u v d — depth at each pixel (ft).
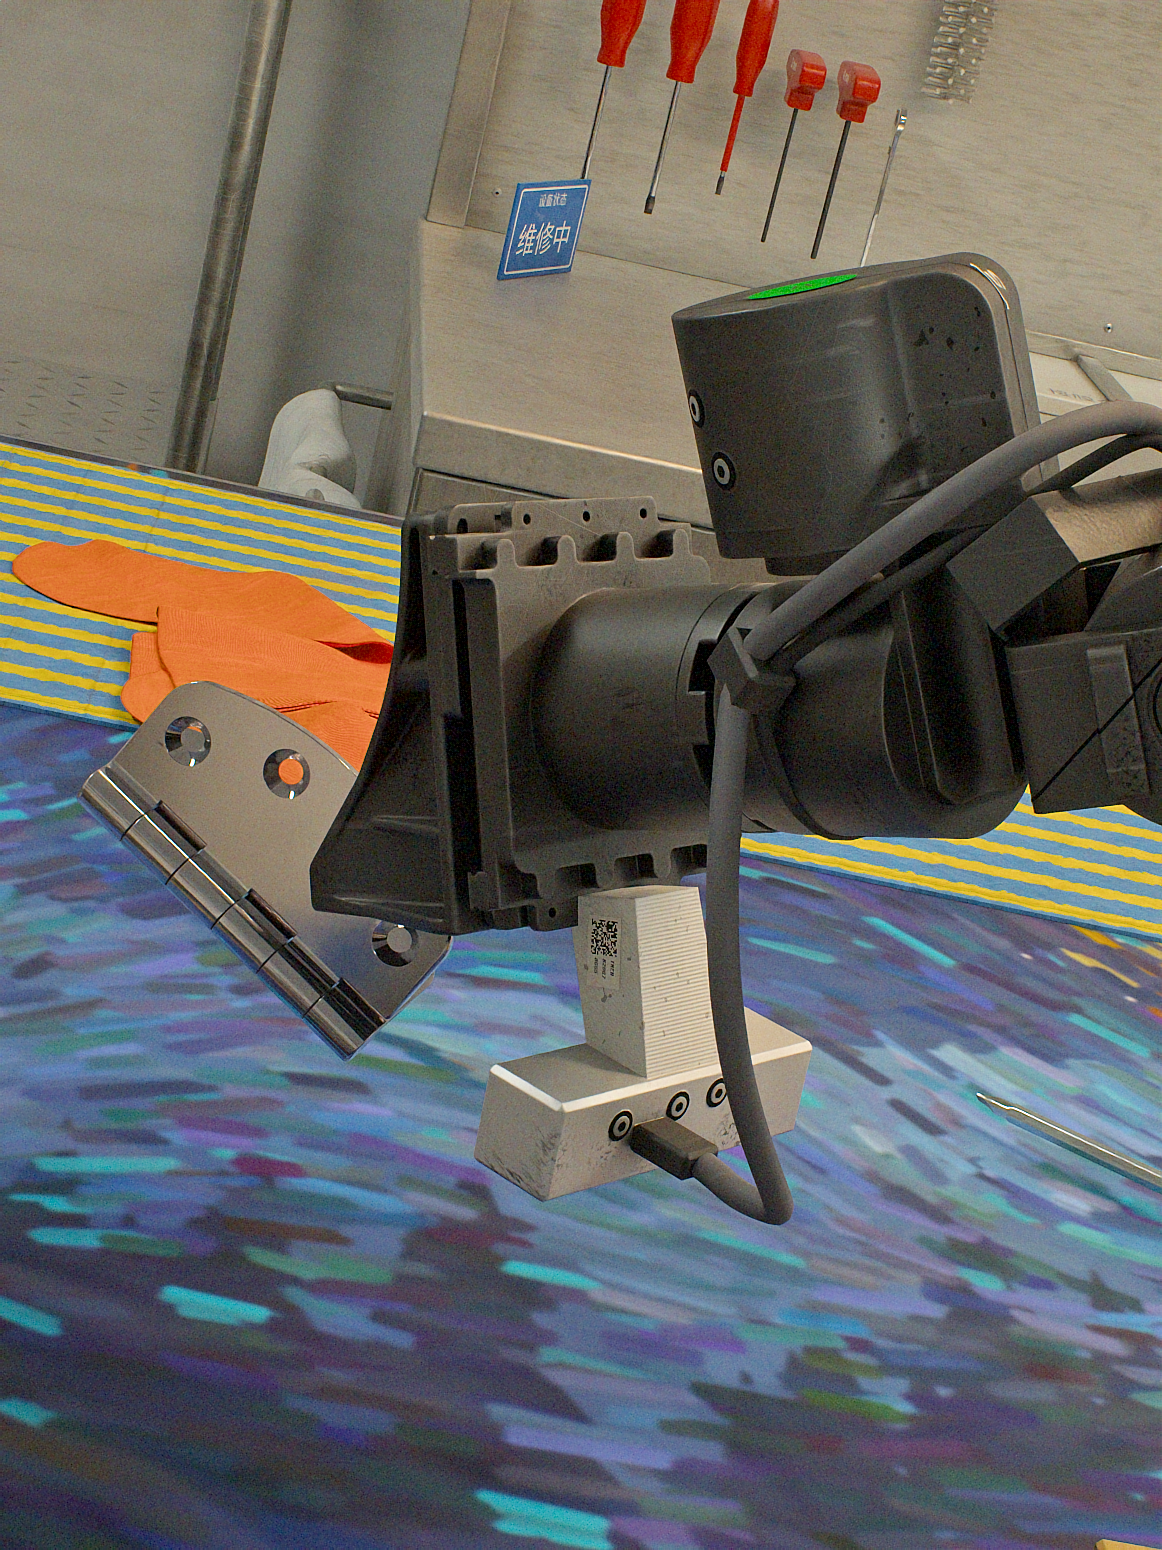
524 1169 2.223
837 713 2.042
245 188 7.244
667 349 6.624
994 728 2.059
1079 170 7.484
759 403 2.004
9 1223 2.644
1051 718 1.963
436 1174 2.908
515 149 7.389
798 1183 3.066
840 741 2.044
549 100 7.350
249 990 3.192
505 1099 2.230
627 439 5.760
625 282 7.242
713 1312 2.782
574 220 7.119
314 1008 2.519
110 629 4.136
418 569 2.311
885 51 7.351
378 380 8.964
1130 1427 2.760
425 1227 2.806
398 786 2.422
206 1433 2.415
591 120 7.373
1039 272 7.573
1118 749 1.940
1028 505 1.967
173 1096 2.933
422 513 2.292
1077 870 4.123
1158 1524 2.616
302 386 8.958
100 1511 2.287
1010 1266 3.003
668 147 7.408
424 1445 2.470
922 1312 2.873
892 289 1.989
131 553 4.385
